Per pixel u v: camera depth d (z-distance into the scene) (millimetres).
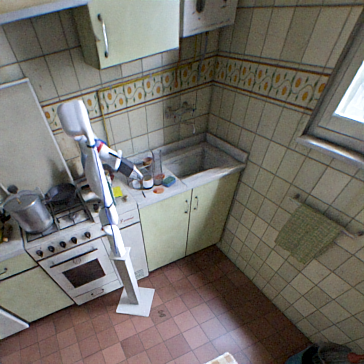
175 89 1313
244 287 1889
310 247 1172
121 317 1880
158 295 1960
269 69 1033
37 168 1321
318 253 1177
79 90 1136
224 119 1413
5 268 1288
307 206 1105
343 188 966
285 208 1280
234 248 1934
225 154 1494
